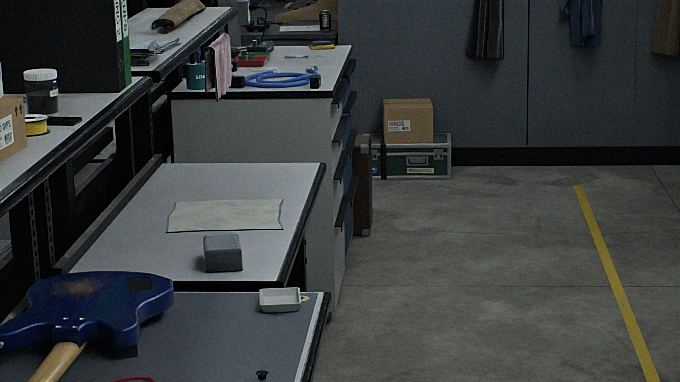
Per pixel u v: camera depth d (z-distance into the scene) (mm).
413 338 4944
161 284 2964
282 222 3695
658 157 7418
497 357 4744
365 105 7479
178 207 3864
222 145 4956
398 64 7404
